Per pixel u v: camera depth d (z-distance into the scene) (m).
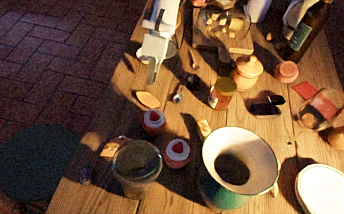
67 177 0.632
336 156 0.756
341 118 0.852
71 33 2.167
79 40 2.122
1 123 1.570
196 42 0.987
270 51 1.036
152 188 0.637
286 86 0.919
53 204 0.590
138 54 0.918
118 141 0.700
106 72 1.932
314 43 1.103
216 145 0.569
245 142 0.576
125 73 0.874
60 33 2.148
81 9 2.391
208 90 0.867
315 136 0.794
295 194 0.669
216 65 0.951
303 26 0.890
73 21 2.267
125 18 2.384
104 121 0.744
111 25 2.295
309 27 0.877
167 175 0.662
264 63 0.986
